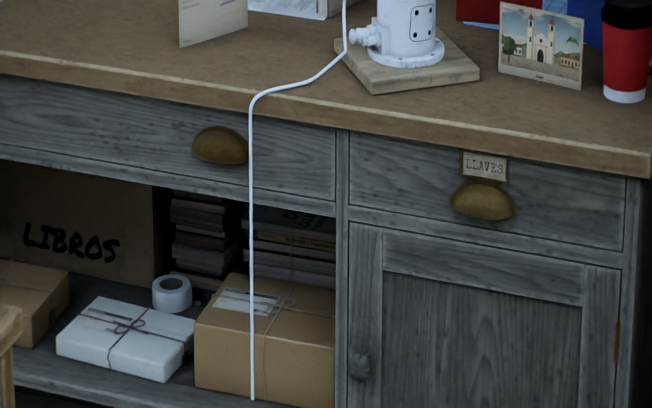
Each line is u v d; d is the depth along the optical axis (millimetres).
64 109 3100
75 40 3135
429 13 2988
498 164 2861
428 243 2940
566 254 2865
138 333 3345
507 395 2976
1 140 3159
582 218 2840
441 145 2886
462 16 3215
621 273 2852
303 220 3514
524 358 2948
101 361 3307
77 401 3740
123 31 3172
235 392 3231
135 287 3569
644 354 3023
